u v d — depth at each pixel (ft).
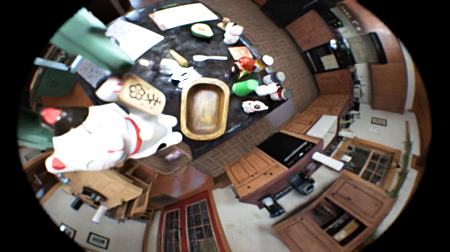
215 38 0.961
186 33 0.818
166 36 0.760
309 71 5.199
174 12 0.524
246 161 4.732
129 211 3.359
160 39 0.741
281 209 2.216
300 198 2.733
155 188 4.870
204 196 5.578
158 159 1.221
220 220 3.345
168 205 5.805
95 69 0.556
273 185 2.916
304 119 4.892
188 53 0.974
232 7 2.109
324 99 5.092
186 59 1.004
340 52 2.109
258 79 1.381
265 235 1.785
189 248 1.662
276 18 2.516
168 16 0.549
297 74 4.966
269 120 5.410
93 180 1.373
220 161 5.436
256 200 3.117
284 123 5.903
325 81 4.693
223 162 5.525
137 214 3.611
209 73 1.164
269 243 1.322
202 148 1.516
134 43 0.635
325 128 3.310
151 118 0.255
